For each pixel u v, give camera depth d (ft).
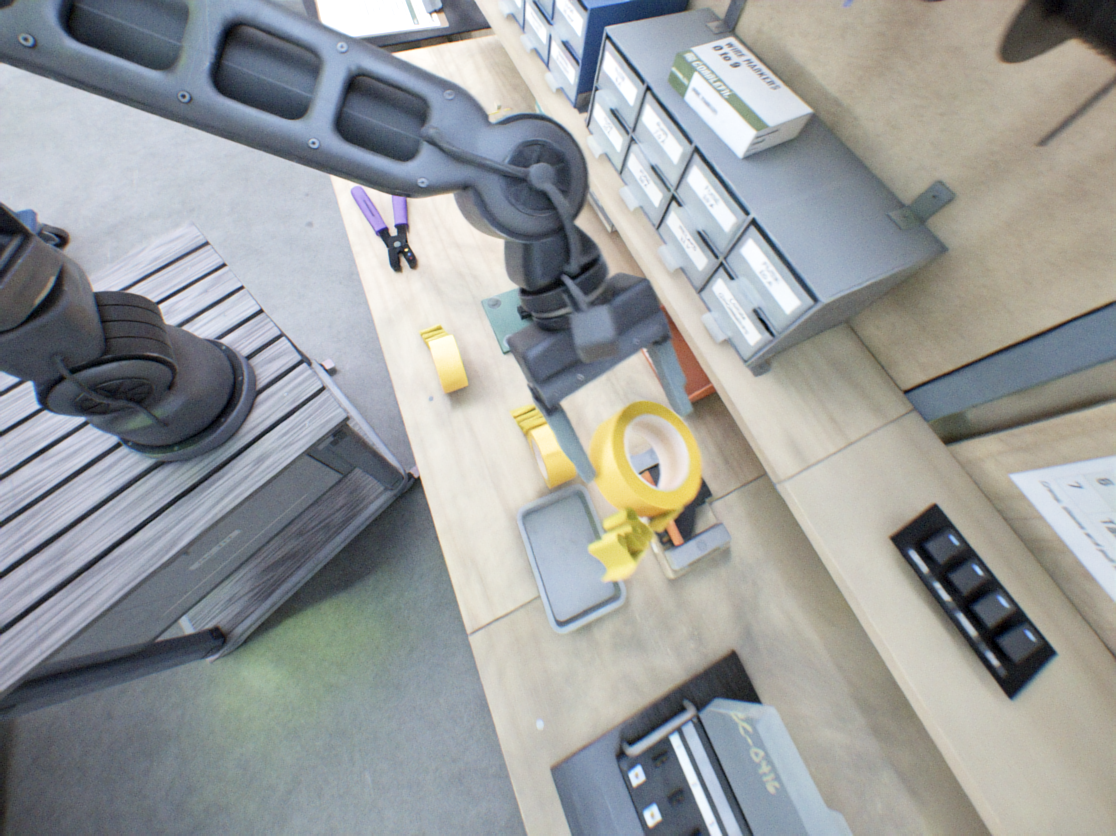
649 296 1.155
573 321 0.890
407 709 4.170
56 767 3.810
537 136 0.945
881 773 1.927
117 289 2.956
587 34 2.353
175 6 0.766
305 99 0.835
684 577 2.213
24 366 1.699
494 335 2.733
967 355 1.739
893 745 1.975
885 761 1.947
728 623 2.138
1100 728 1.501
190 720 4.014
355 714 4.124
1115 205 1.268
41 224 5.838
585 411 2.562
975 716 1.488
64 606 2.170
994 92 1.427
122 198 6.543
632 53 2.088
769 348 1.838
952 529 1.661
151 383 2.039
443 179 0.905
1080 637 1.623
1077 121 1.284
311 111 0.812
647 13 2.401
